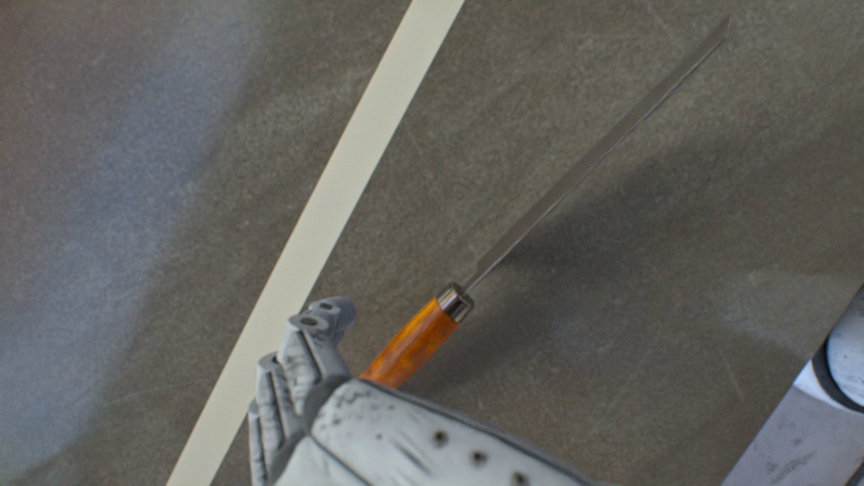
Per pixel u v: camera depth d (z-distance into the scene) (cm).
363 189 19.3
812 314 19.8
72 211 19.6
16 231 19.7
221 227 19.6
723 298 19.7
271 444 6.2
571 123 18.8
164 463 21.2
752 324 19.9
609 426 20.6
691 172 19.0
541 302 19.9
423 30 18.3
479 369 20.3
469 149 19.0
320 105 18.8
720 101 18.6
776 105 18.6
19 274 20.0
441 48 18.4
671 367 20.2
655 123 18.8
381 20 18.3
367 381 5.8
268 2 18.3
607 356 20.2
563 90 18.6
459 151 19.0
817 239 19.3
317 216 19.4
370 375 16.8
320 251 19.7
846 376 29.4
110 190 19.4
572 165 19.0
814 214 19.2
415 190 19.3
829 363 30.7
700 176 19.0
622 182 19.1
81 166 19.3
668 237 19.4
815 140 18.8
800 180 19.0
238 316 20.1
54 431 21.0
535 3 18.2
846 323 29.4
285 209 19.4
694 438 20.7
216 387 20.6
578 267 19.6
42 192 19.5
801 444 36.4
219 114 18.9
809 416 36.1
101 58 18.6
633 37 18.3
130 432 21.0
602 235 19.4
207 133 19.0
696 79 18.5
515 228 17.5
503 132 18.9
